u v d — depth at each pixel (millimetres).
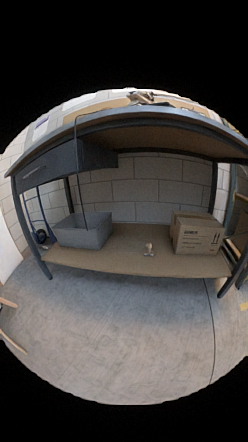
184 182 834
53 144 260
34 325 469
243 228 684
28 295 659
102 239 771
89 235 691
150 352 418
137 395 185
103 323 565
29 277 818
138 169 844
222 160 474
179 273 564
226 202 820
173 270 585
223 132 133
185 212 714
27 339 355
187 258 650
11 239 858
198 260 628
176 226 654
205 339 412
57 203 1128
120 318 592
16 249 929
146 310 628
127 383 265
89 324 554
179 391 160
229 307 528
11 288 670
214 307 565
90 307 648
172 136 360
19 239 1101
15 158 592
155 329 525
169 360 363
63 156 298
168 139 420
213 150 393
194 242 621
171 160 748
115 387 237
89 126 226
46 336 433
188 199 910
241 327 365
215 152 415
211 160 590
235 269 475
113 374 312
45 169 328
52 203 1134
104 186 970
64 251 761
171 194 918
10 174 311
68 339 456
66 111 408
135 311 627
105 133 334
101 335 503
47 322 517
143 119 202
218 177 715
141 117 197
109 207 1084
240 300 535
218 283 710
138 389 226
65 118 472
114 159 645
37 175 343
